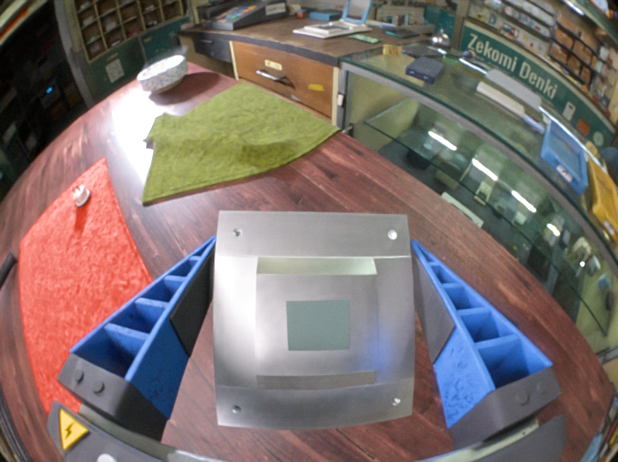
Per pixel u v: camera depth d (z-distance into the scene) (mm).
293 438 220
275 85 786
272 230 110
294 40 621
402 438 211
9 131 1279
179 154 468
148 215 394
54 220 397
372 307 100
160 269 338
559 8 1248
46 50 1848
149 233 373
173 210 397
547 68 1421
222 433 220
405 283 108
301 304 98
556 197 315
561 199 306
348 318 98
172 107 602
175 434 211
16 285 299
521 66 1704
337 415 89
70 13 828
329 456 206
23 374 187
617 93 748
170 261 345
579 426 117
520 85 556
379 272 109
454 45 2213
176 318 74
